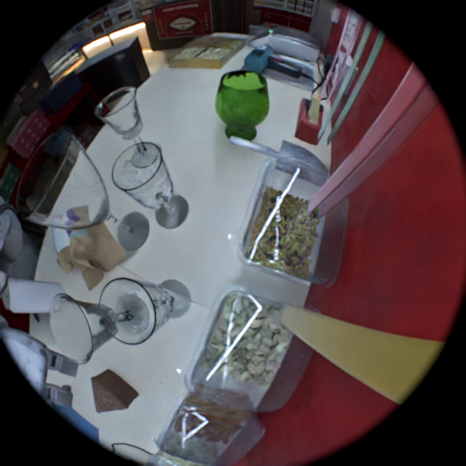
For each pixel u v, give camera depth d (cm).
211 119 38.9
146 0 100.9
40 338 24.0
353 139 24.2
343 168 13.6
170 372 24.5
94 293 28.5
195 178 34.3
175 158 35.9
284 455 7.1
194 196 33.3
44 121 65.6
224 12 134.1
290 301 27.7
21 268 24.7
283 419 13.2
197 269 29.7
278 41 45.4
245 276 29.2
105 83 118.6
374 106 16.6
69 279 29.1
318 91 43.3
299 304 27.5
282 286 28.5
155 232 31.6
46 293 21.7
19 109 56.6
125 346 25.7
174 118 39.6
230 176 34.2
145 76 146.3
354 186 13.6
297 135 35.4
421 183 8.5
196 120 39.0
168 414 21.3
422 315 5.6
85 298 28.1
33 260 29.5
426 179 7.8
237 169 34.6
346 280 17.9
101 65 96.4
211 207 32.6
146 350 25.6
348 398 7.7
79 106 116.0
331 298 19.7
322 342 8.5
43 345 10.7
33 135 61.6
